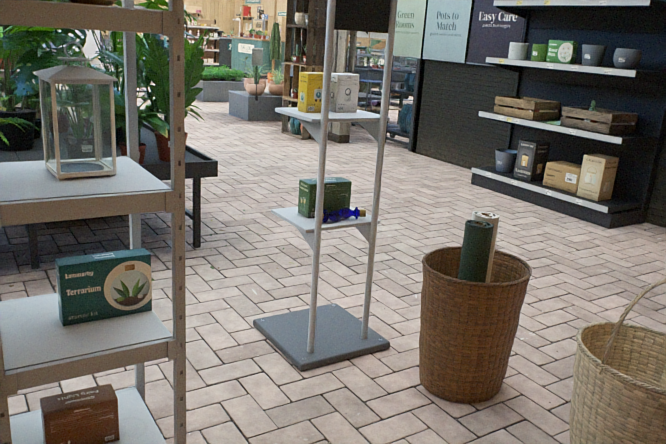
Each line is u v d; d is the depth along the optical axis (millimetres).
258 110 7981
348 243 3554
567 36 4756
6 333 1453
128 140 1661
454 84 5912
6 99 3162
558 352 2439
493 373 2022
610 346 1611
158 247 3281
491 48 5438
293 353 2232
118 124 2840
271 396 2017
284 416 1916
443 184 5176
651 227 4310
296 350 2255
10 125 3123
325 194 2239
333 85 2167
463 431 1903
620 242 3917
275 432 1836
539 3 4444
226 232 3593
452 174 5604
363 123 2235
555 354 2421
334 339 2355
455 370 2000
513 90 5317
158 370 2121
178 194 1378
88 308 1524
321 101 2134
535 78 5049
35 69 2667
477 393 2032
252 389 2049
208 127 7251
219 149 5998
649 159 4305
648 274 3378
